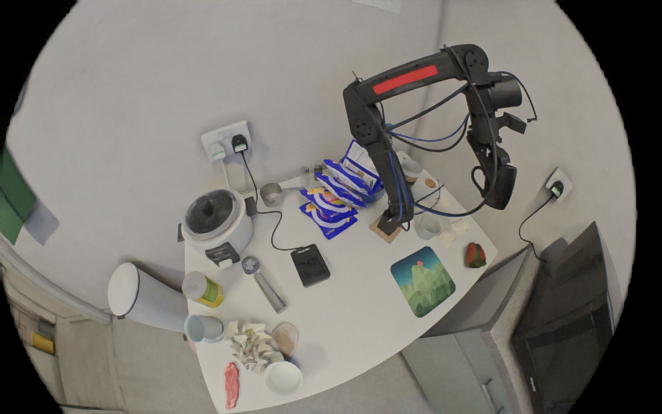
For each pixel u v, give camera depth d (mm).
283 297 442
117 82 185
